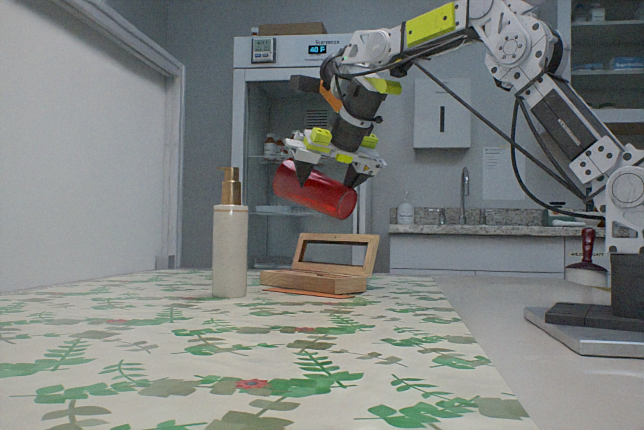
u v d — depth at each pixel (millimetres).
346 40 2403
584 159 623
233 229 869
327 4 3083
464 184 2815
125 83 1281
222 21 3164
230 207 869
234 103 2463
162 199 1490
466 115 2852
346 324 645
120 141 1262
